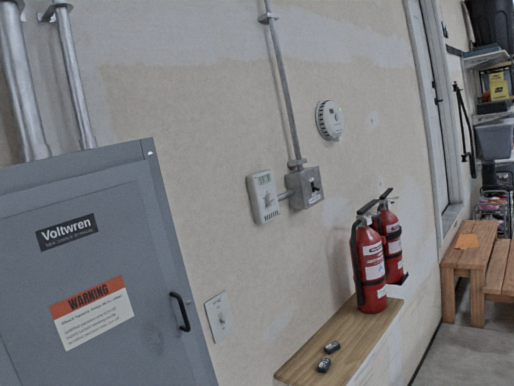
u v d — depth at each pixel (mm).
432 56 2652
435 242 2175
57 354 445
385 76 1625
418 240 1895
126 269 534
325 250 1150
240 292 858
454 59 3040
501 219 2856
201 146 787
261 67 949
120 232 531
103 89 620
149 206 572
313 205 1003
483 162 3153
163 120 716
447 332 2200
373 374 1436
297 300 1029
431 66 2675
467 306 2420
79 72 542
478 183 3684
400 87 1778
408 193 1782
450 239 2469
